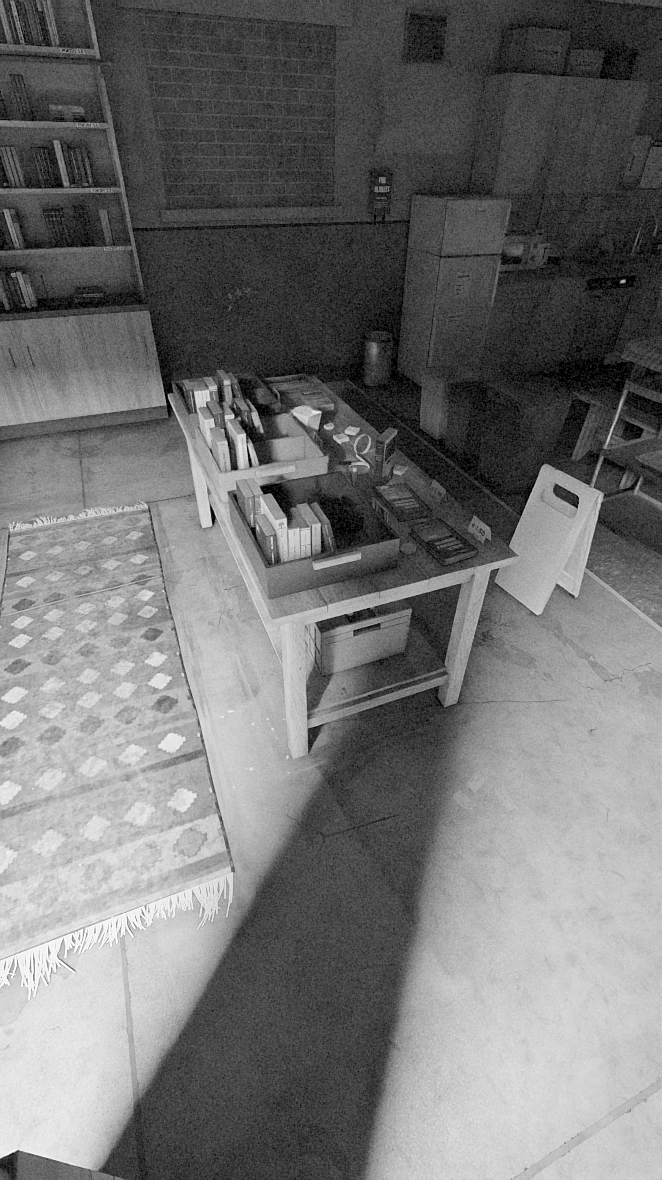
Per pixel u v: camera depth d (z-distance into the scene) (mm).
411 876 1630
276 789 1847
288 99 3741
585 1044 1327
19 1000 1384
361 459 2123
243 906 1561
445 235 4102
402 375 5252
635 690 2205
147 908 1551
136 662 2291
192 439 2272
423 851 1689
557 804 1816
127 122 3505
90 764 1911
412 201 4394
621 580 2771
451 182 4465
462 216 4051
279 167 3954
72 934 1497
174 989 1405
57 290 3887
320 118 3872
